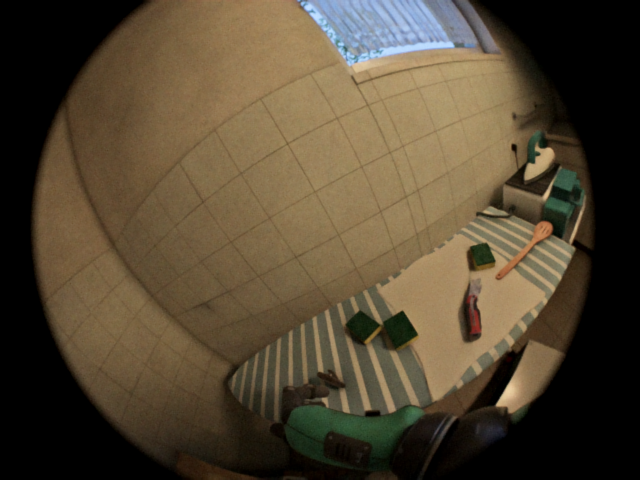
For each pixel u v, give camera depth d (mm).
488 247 336
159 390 343
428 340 288
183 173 428
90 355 171
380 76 369
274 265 563
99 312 297
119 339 327
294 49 335
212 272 556
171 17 191
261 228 513
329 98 395
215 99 369
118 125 322
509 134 434
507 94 355
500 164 489
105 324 300
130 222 454
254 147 428
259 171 453
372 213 525
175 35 239
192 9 200
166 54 266
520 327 159
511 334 166
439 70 353
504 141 448
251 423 576
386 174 484
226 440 384
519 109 376
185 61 298
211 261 540
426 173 490
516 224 326
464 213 558
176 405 355
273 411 286
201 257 532
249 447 428
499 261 302
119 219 449
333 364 357
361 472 226
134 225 461
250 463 337
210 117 387
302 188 481
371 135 440
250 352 751
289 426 100
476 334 218
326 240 545
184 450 201
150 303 563
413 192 510
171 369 464
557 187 179
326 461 66
